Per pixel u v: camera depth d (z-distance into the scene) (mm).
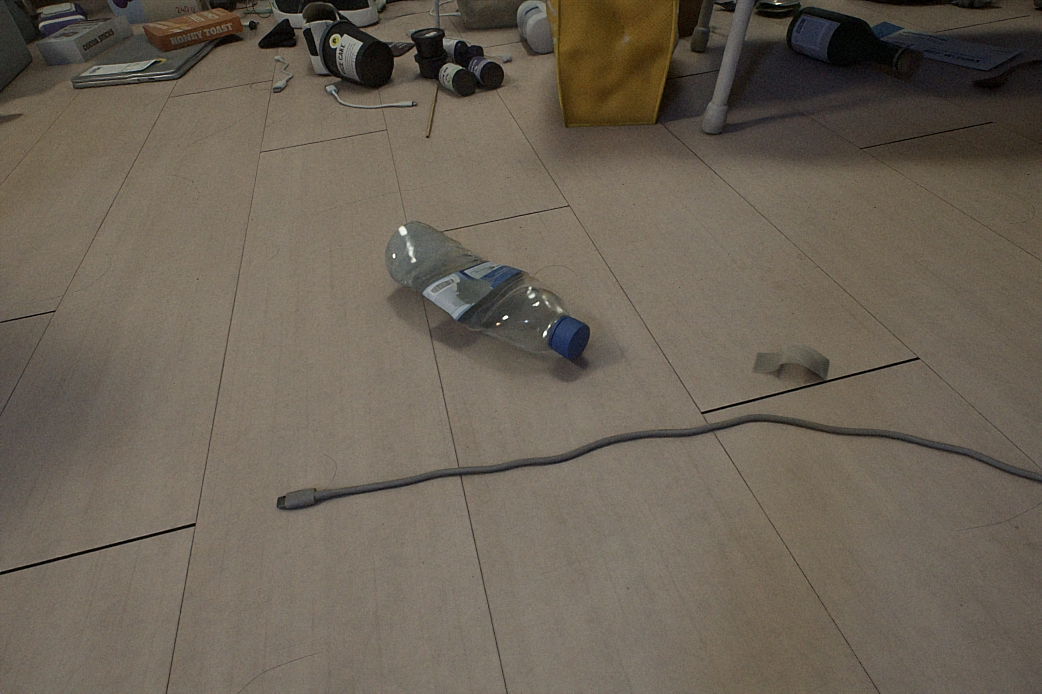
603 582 362
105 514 428
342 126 915
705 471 413
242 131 934
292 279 625
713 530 380
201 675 341
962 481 391
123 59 1228
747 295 546
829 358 481
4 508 439
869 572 353
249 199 764
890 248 580
